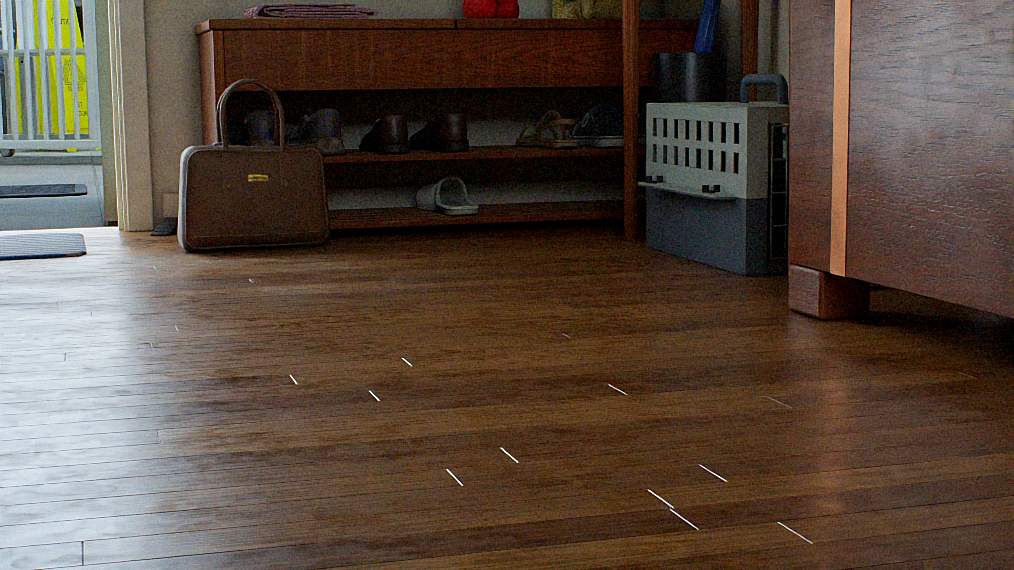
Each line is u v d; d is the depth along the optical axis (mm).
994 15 1581
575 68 3179
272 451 1329
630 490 1192
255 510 1146
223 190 2859
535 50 3148
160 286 2411
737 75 3216
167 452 1329
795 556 1022
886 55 1798
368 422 1438
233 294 2312
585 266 2607
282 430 1409
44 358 1789
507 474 1244
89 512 1144
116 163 3340
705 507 1142
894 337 1870
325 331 1962
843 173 1913
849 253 1911
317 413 1479
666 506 1146
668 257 2723
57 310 2168
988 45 1594
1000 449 1305
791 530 1082
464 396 1551
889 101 1797
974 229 1638
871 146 1844
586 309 2124
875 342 1836
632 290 2308
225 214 2864
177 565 1017
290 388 1601
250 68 2984
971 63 1627
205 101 3194
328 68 3029
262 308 2166
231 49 2968
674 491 1187
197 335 1941
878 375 1635
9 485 1223
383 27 3038
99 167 5850
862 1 1846
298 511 1143
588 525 1099
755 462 1273
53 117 7204
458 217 3180
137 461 1298
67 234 3179
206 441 1368
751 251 2457
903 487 1189
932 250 1723
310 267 2635
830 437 1357
